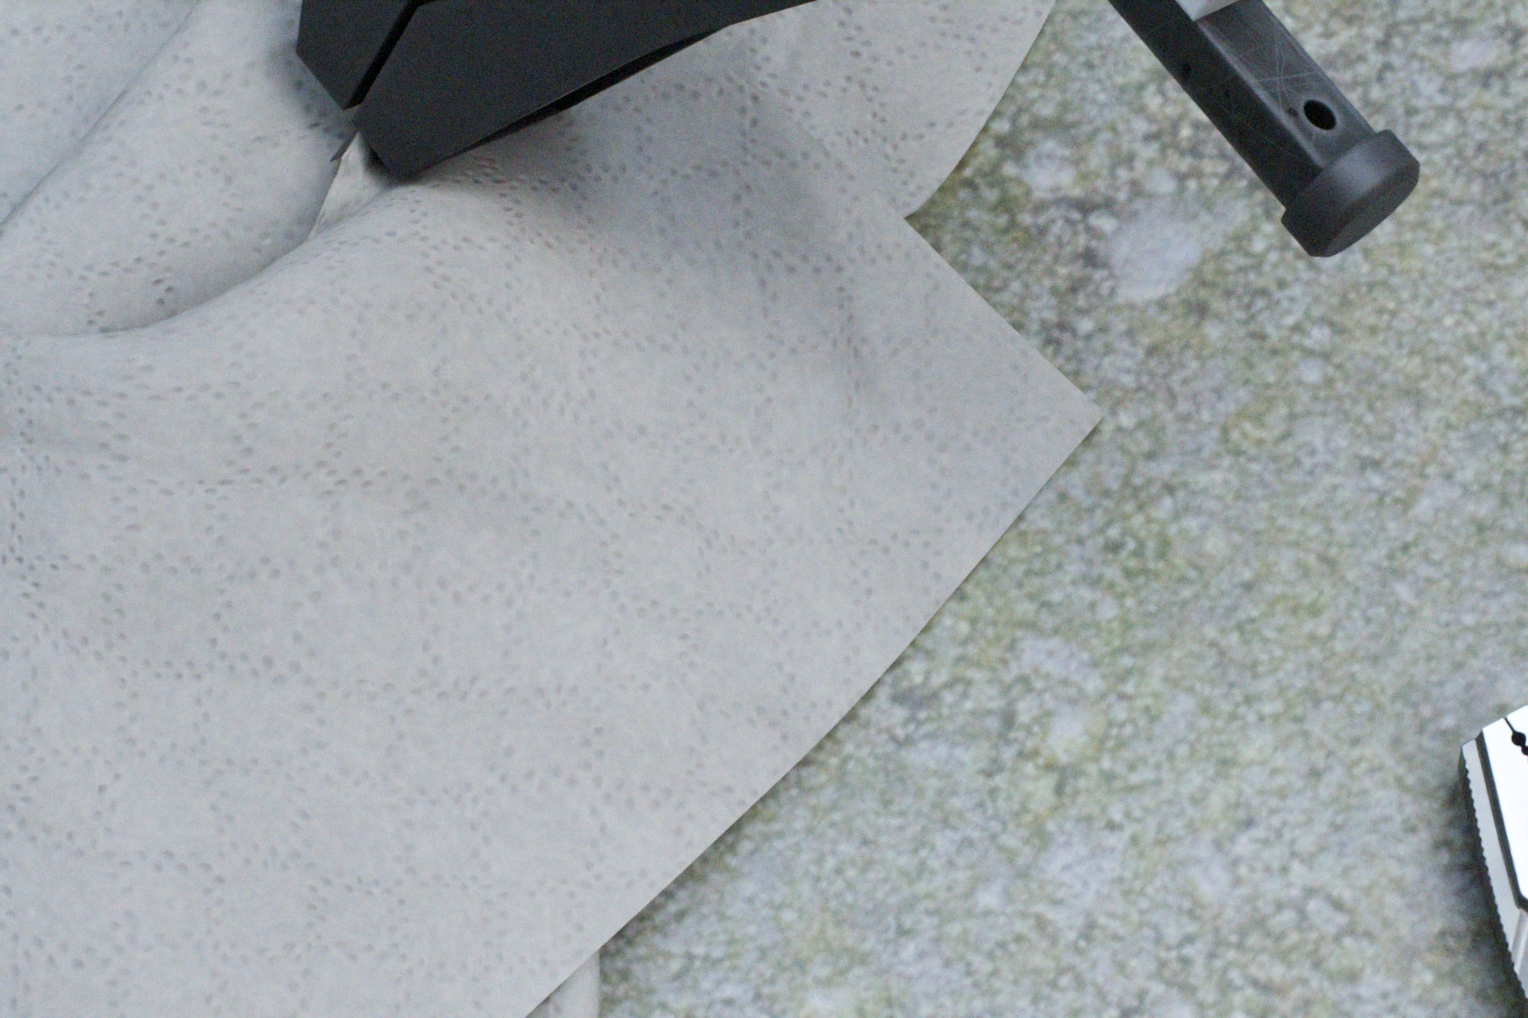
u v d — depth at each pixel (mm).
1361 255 481
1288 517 471
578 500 454
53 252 466
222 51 471
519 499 451
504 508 450
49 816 433
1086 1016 451
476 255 456
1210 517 471
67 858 432
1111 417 475
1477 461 473
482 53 445
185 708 437
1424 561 469
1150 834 458
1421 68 489
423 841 440
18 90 486
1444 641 466
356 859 437
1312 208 385
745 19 416
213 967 431
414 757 442
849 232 474
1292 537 470
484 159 468
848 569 464
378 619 443
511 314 455
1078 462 473
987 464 470
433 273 452
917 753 461
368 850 438
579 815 446
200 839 434
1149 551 469
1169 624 466
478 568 448
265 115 472
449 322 450
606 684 451
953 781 460
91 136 471
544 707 448
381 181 468
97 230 468
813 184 475
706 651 457
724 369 466
